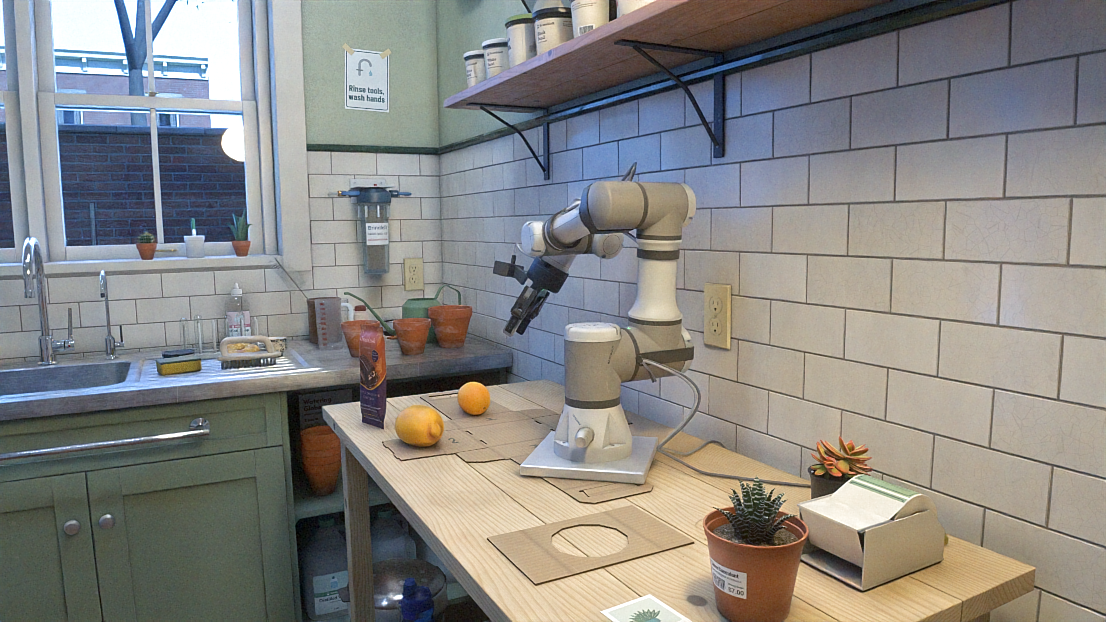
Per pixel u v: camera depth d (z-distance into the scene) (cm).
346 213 244.9
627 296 157.0
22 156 212.0
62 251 219.4
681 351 119.8
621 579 79.4
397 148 249.7
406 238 255.4
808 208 110.8
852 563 80.5
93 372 201.0
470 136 231.0
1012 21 81.3
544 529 92.2
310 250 239.5
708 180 131.0
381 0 243.4
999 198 84.6
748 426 125.9
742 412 127.0
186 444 175.7
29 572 162.8
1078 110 75.9
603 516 96.1
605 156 160.9
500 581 79.3
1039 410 81.9
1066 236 78.0
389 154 249.7
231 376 180.6
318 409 228.5
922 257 94.1
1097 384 76.1
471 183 231.9
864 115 100.5
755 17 103.1
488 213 221.2
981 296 87.3
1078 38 75.2
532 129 191.5
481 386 147.8
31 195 211.0
